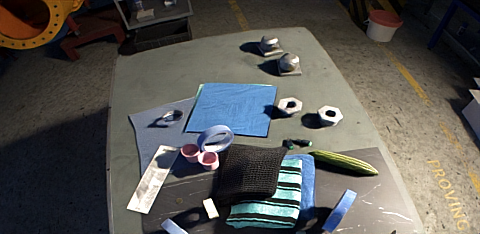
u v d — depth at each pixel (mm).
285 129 737
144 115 765
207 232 659
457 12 2312
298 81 791
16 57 2199
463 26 1541
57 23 1239
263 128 731
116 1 1557
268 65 816
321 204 672
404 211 664
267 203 622
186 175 703
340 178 691
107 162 722
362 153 711
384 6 1804
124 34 1979
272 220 606
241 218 623
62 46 1812
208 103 762
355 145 720
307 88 782
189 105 770
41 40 1322
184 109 766
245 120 741
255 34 874
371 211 665
